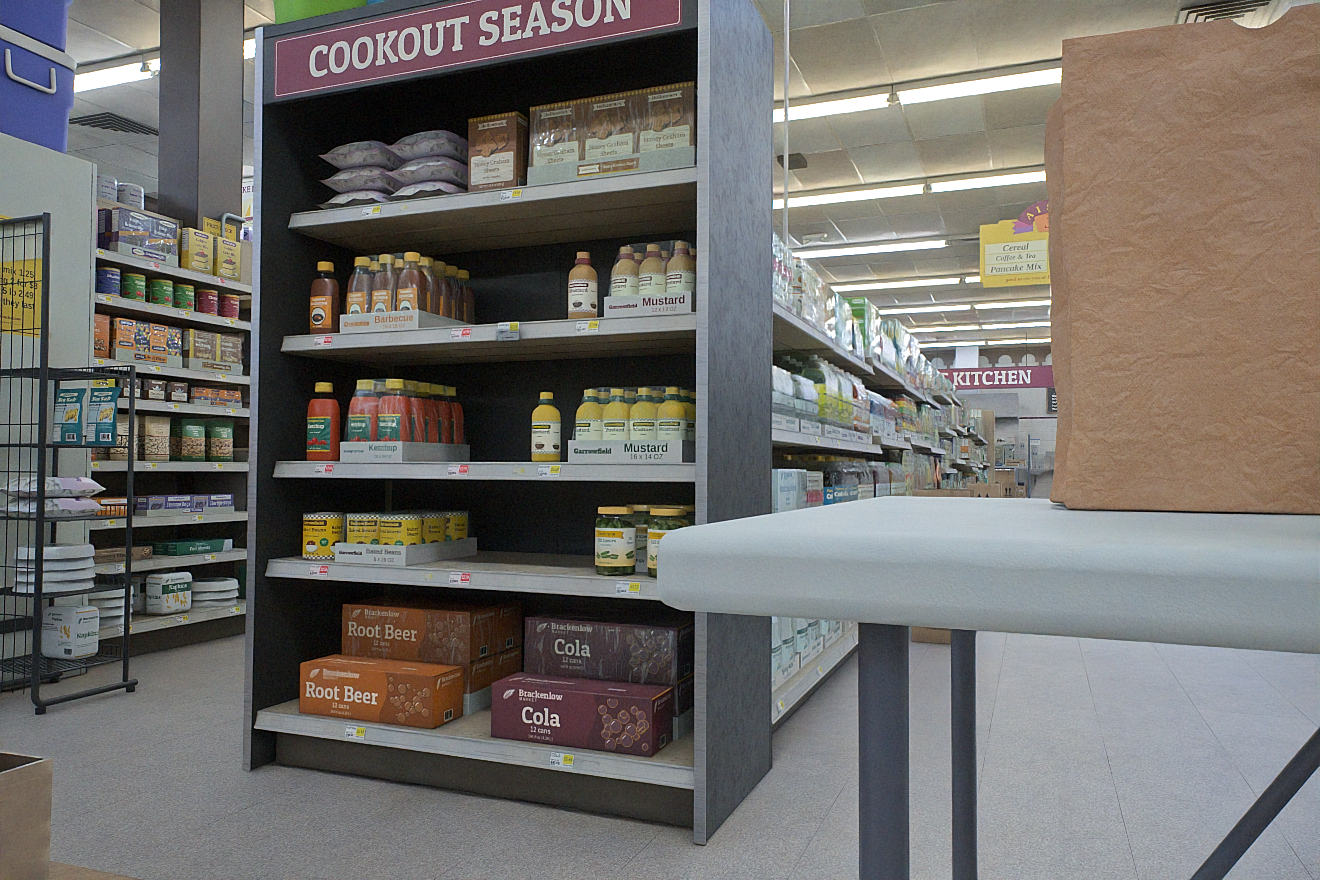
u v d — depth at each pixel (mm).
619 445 2118
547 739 2120
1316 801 2243
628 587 2050
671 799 2048
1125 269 699
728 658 2087
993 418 16104
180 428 4233
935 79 7049
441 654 2413
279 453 2479
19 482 2988
